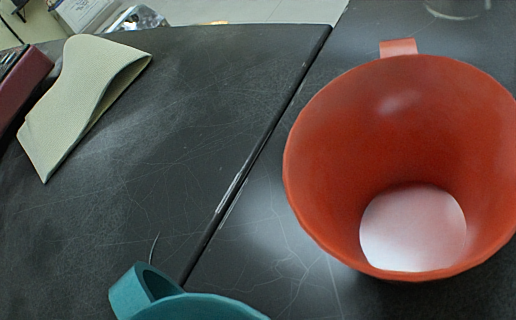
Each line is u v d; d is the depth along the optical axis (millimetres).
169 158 216
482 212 104
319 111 110
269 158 184
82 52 318
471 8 186
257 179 179
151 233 187
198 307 89
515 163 80
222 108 222
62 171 263
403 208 137
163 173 210
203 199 186
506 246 111
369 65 107
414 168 136
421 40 188
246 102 216
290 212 161
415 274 68
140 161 226
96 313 171
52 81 396
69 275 195
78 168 254
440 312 110
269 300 141
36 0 2715
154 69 289
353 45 208
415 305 116
